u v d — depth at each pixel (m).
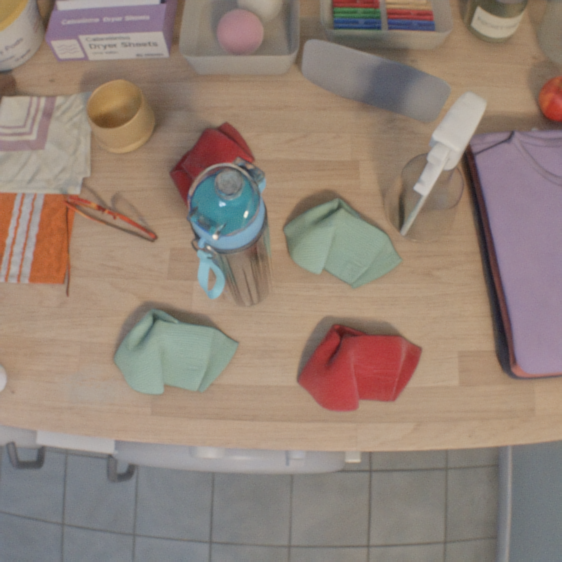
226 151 0.792
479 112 0.561
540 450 1.182
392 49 0.867
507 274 0.665
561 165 0.727
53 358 0.714
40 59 0.901
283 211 0.775
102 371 0.705
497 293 0.689
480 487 1.410
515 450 1.339
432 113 0.789
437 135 0.554
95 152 0.826
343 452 1.002
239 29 0.816
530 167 0.726
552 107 0.768
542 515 1.102
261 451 0.886
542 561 1.035
